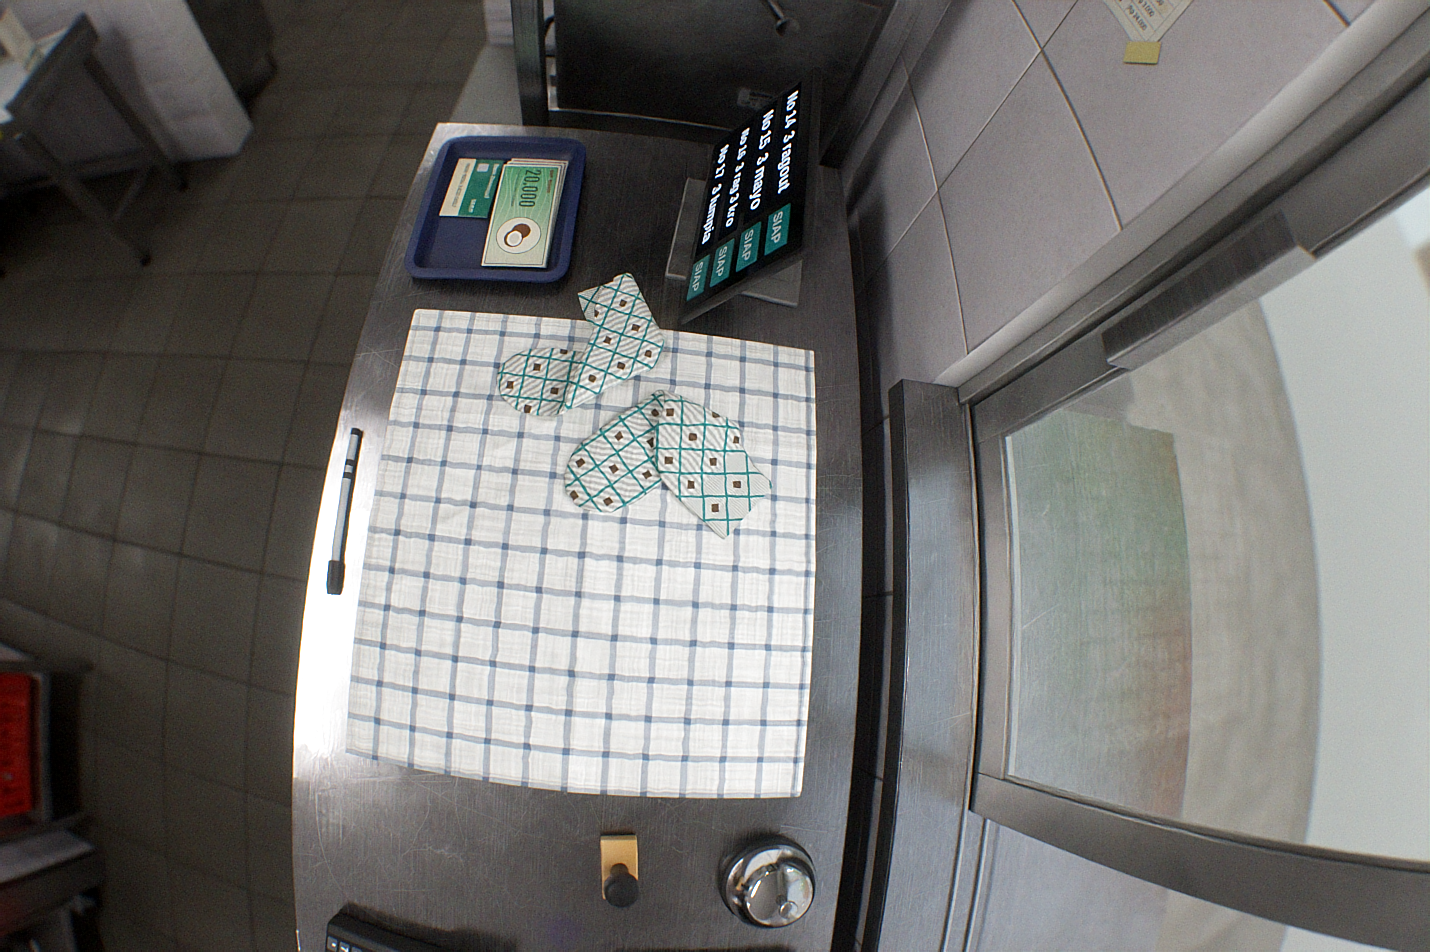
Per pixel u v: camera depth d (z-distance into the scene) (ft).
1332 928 0.303
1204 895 0.581
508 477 1.610
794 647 1.582
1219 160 0.663
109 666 3.617
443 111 5.632
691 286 1.744
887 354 2.104
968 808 1.399
